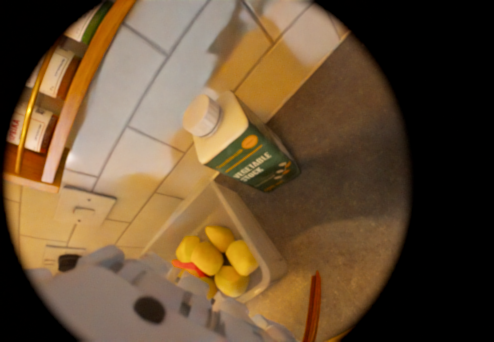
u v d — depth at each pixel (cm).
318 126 24.0
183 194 36.8
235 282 23.2
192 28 17.7
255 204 28.0
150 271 5.3
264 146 17.4
